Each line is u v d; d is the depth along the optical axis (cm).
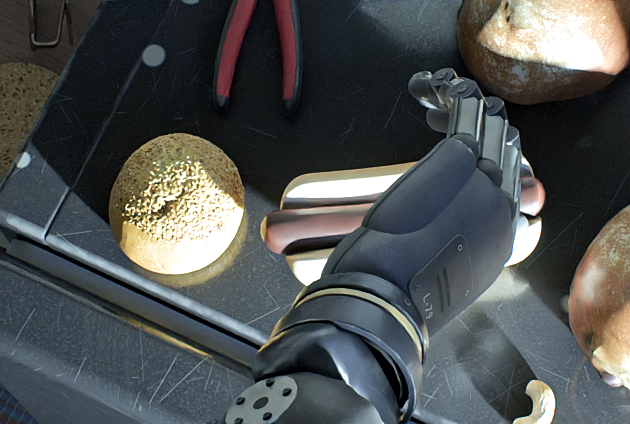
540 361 97.1
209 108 102.7
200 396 98.0
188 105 102.9
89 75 103.8
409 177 79.0
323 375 72.4
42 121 103.1
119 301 101.2
